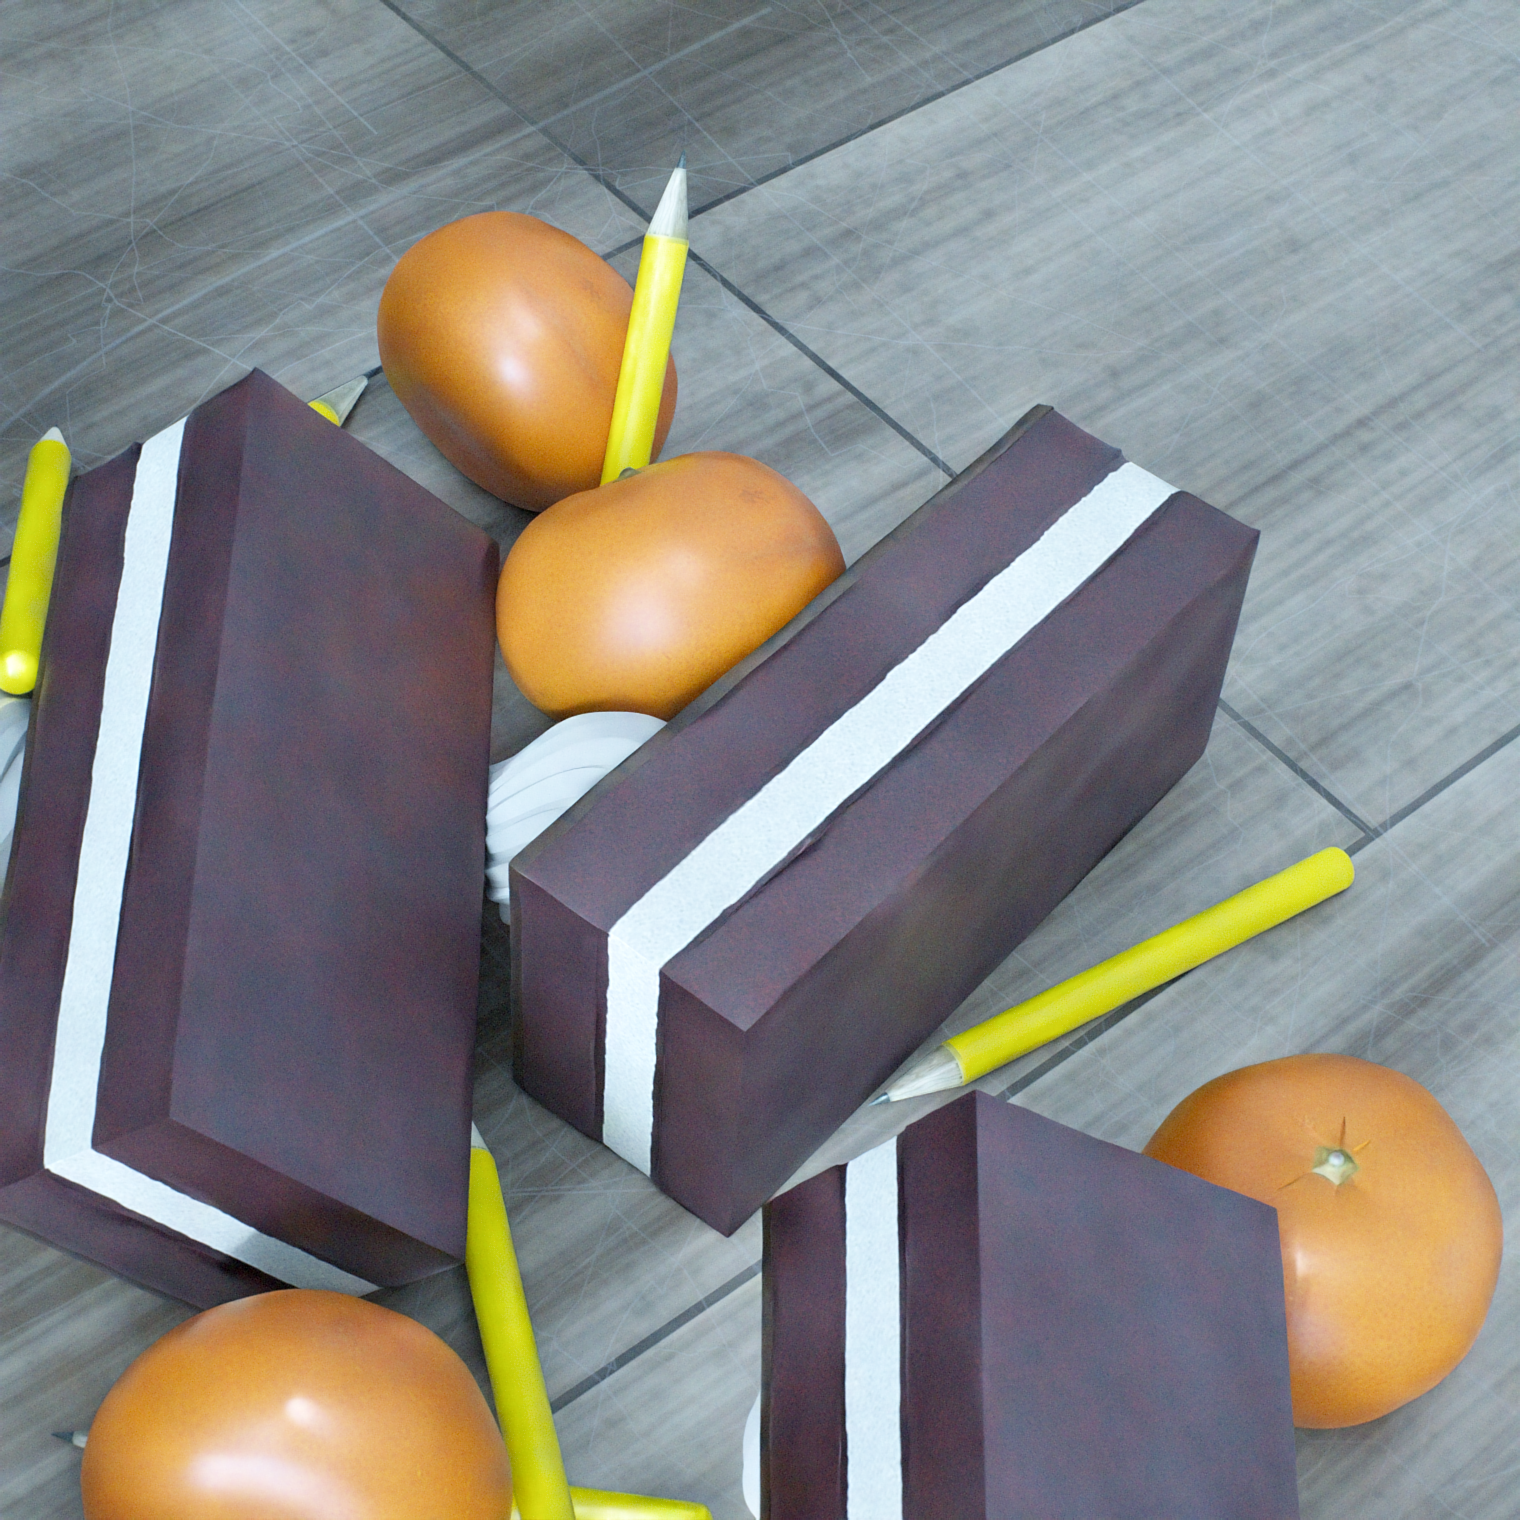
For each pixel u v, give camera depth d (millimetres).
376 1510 352
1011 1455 335
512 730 484
